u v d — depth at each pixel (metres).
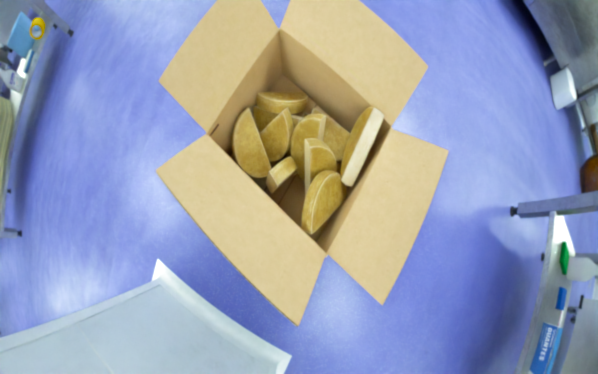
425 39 0.607
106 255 0.535
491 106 0.590
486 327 0.513
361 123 0.408
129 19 0.618
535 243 0.538
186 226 0.548
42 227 0.536
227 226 0.310
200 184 0.325
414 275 0.537
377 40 0.340
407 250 0.287
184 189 0.305
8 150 0.369
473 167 0.566
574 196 0.214
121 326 0.281
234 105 0.437
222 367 0.384
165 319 0.398
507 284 0.526
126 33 0.611
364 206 0.368
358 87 0.394
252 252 0.308
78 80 0.599
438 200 0.556
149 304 0.398
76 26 0.637
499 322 0.512
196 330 0.441
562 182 0.568
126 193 0.554
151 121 0.574
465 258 0.539
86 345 0.184
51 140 0.575
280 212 0.374
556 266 0.285
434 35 0.610
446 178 0.562
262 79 0.489
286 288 0.301
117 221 0.546
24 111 0.601
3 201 0.352
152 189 0.556
